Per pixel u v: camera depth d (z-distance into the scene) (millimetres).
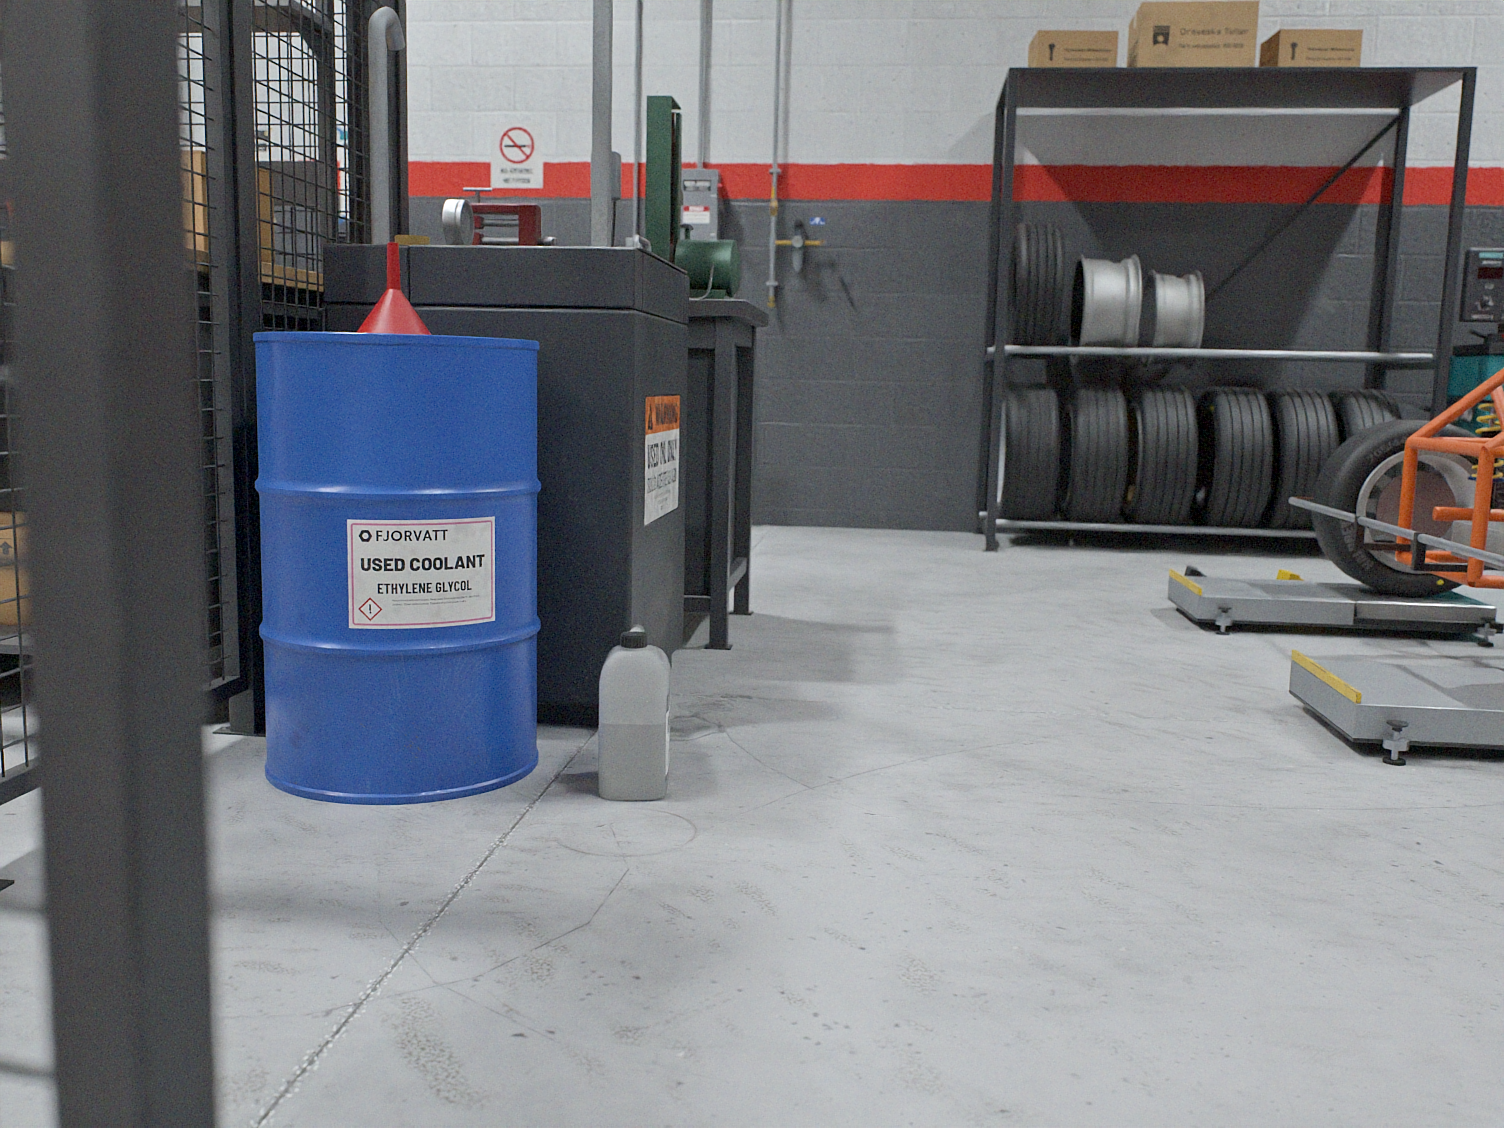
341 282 2483
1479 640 3746
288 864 1831
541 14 6127
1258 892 1811
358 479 2023
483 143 6236
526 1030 1381
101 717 336
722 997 1465
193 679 357
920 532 6189
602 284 2429
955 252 6066
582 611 2517
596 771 2299
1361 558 3802
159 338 337
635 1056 1333
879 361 6170
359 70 3064
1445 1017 1458
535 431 2242
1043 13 5886
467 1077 1286
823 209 6105
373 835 1954
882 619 3860
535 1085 1274
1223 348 5993
